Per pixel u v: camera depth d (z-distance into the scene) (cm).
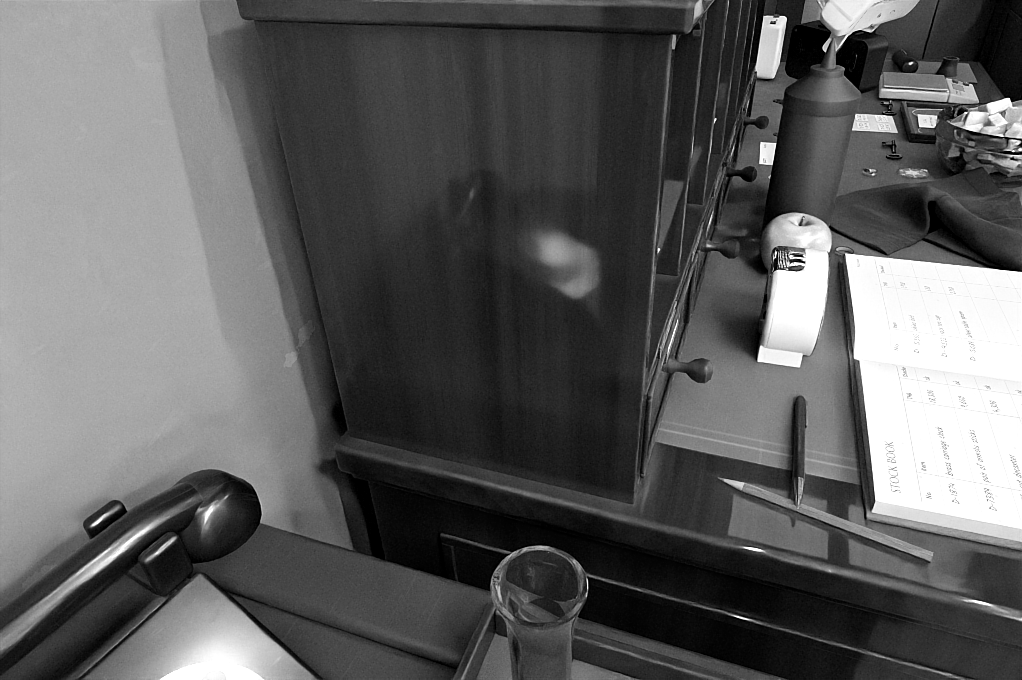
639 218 40.0
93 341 43.0
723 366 67.0
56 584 34.2
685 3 32.6
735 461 56.5
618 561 57.9
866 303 72.0
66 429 42.3
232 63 49.9
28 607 33.2
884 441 55.3
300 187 47.4
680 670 40.1
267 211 56.1
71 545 44.0
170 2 44.2
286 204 58.1
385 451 58.9
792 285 62.3
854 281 76.0
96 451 44.5
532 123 39.2
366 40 39.9
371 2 37.7
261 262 56.4
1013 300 71.7
